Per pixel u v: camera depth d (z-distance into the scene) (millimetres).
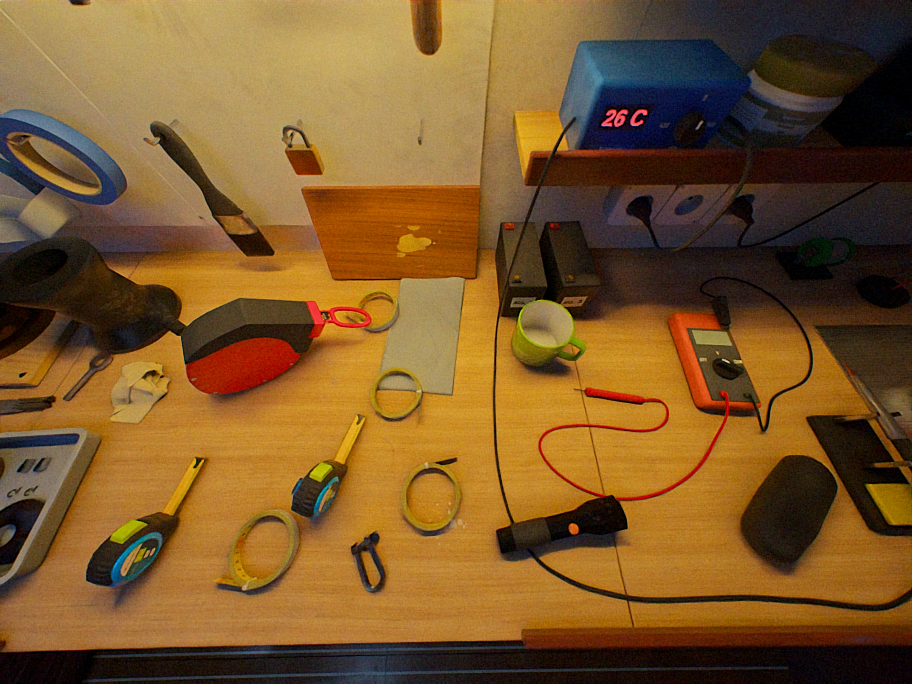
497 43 332
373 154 427
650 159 313
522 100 381
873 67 277
